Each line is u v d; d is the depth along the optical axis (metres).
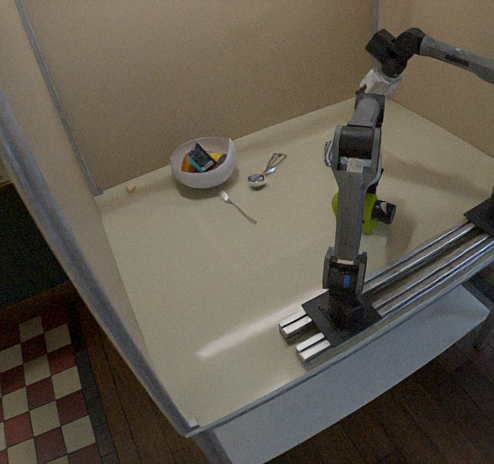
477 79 1.267
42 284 2.185
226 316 1.019
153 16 1.231
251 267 1.130
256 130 1.671
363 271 0.793
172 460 1.579
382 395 1.667
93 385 1.895
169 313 1.050
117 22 1.192
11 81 0.515
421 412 1.573
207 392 0.870
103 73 1.267
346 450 1.515
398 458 1.449
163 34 1.281
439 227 1.135
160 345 0.979
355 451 1.505
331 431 1.587
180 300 1.077
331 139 1.557
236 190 1.398
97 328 2.159
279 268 1.113
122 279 1.162
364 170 0.728
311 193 1.331
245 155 1.552
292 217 1.258
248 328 0.984
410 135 1.511
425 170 1.340
